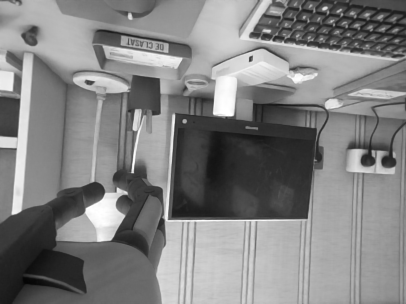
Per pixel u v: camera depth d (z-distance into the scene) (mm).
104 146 755
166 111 795
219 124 664
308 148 738
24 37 421
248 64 446
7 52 509
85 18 366
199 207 667
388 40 362
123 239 109
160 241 153
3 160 700
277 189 723
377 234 954
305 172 742
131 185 178
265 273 857
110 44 399
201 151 656
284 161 721
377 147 960
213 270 820
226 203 686
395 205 973
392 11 307
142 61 512
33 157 539
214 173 670
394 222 970
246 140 686
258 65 436
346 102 753
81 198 189
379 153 907
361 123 947
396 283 967
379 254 954
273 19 320
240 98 735
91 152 747
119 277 87
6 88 565
